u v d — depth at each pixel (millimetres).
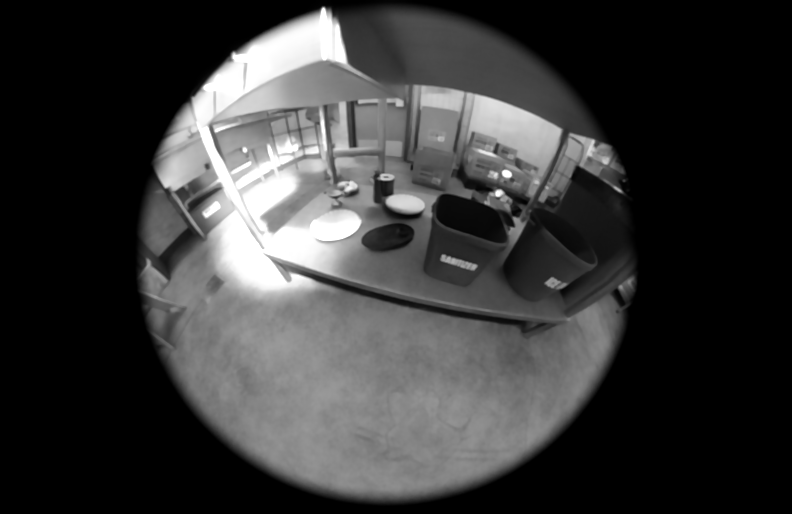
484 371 460
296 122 2090
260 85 105
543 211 393
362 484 179
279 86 141
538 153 1496
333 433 311
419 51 185
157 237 604
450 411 370
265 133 1212
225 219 1184
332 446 275
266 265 799
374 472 217
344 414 365
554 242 266
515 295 430
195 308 522
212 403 248
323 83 184
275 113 1453
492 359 489
